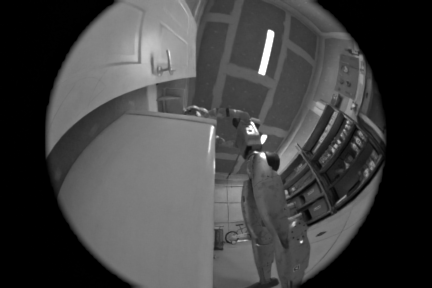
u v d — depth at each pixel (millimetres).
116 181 134
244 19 897
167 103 1027
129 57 179
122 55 142
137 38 160
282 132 2557
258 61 1510
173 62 541
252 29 1047
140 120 347
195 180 201
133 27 100
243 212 388
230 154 3088
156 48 302
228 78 1789
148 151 233
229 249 954
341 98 722
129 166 178
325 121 1189
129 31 99
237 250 839
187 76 914
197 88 1922
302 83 1623
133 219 93
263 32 1050
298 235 104
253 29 1043
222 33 1176
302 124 2040
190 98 2055
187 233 108
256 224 312
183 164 229
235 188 3324
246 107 2168
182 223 121
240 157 3176
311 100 1663
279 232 139
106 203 84
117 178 141
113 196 105
